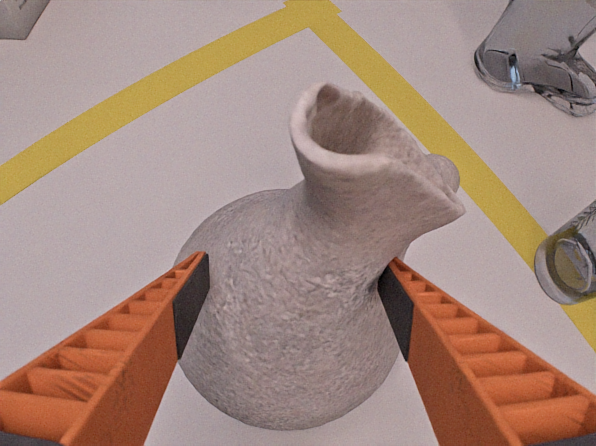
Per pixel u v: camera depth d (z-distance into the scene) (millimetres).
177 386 268
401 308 132
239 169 330
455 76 383
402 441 265
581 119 379
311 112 93
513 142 360
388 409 272
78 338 94
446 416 90
